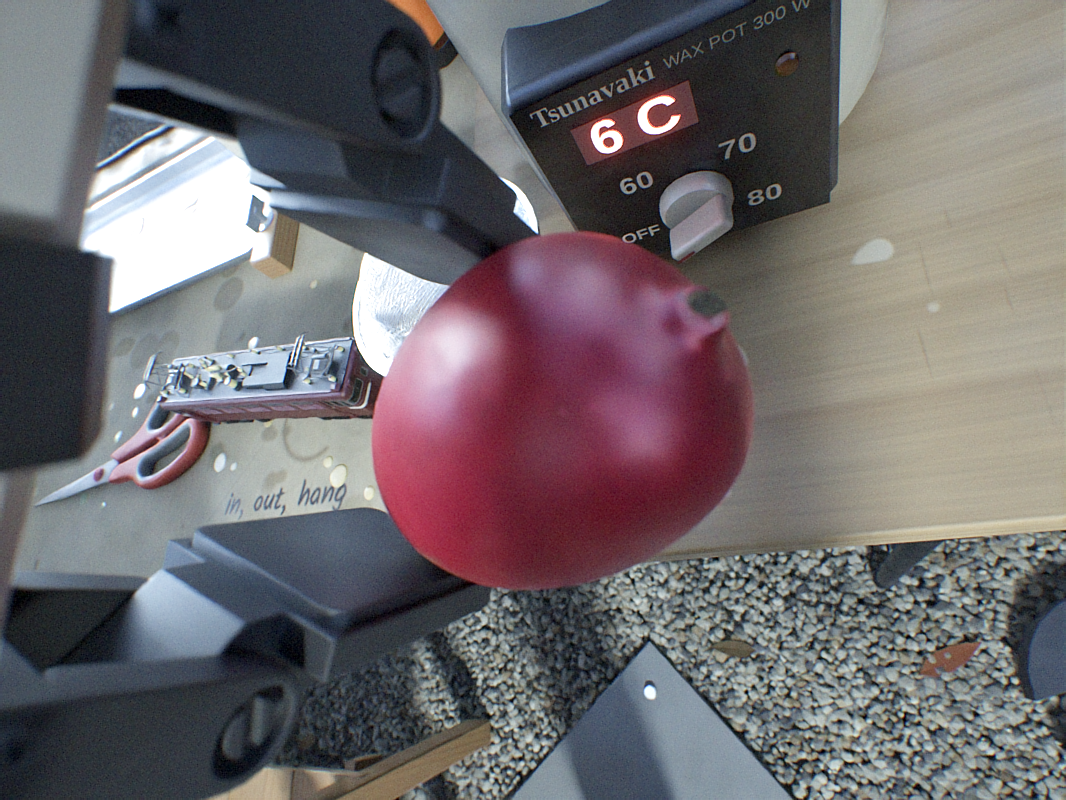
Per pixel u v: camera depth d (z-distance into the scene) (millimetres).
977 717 692
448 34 232
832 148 207
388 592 74
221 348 438
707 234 210
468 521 64
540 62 182
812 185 218
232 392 334
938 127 242
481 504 61
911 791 700
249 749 62
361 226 72
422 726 1024
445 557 73
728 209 206
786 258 255
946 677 714
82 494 462
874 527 207
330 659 63
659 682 854
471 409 58
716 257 271
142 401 466
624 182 215
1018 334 206
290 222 434
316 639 64
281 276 432
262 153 63
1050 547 712
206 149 536
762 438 234
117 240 589
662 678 854
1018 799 654
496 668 1007
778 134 196
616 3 174
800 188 219
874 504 209
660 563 921
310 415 336
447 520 66
